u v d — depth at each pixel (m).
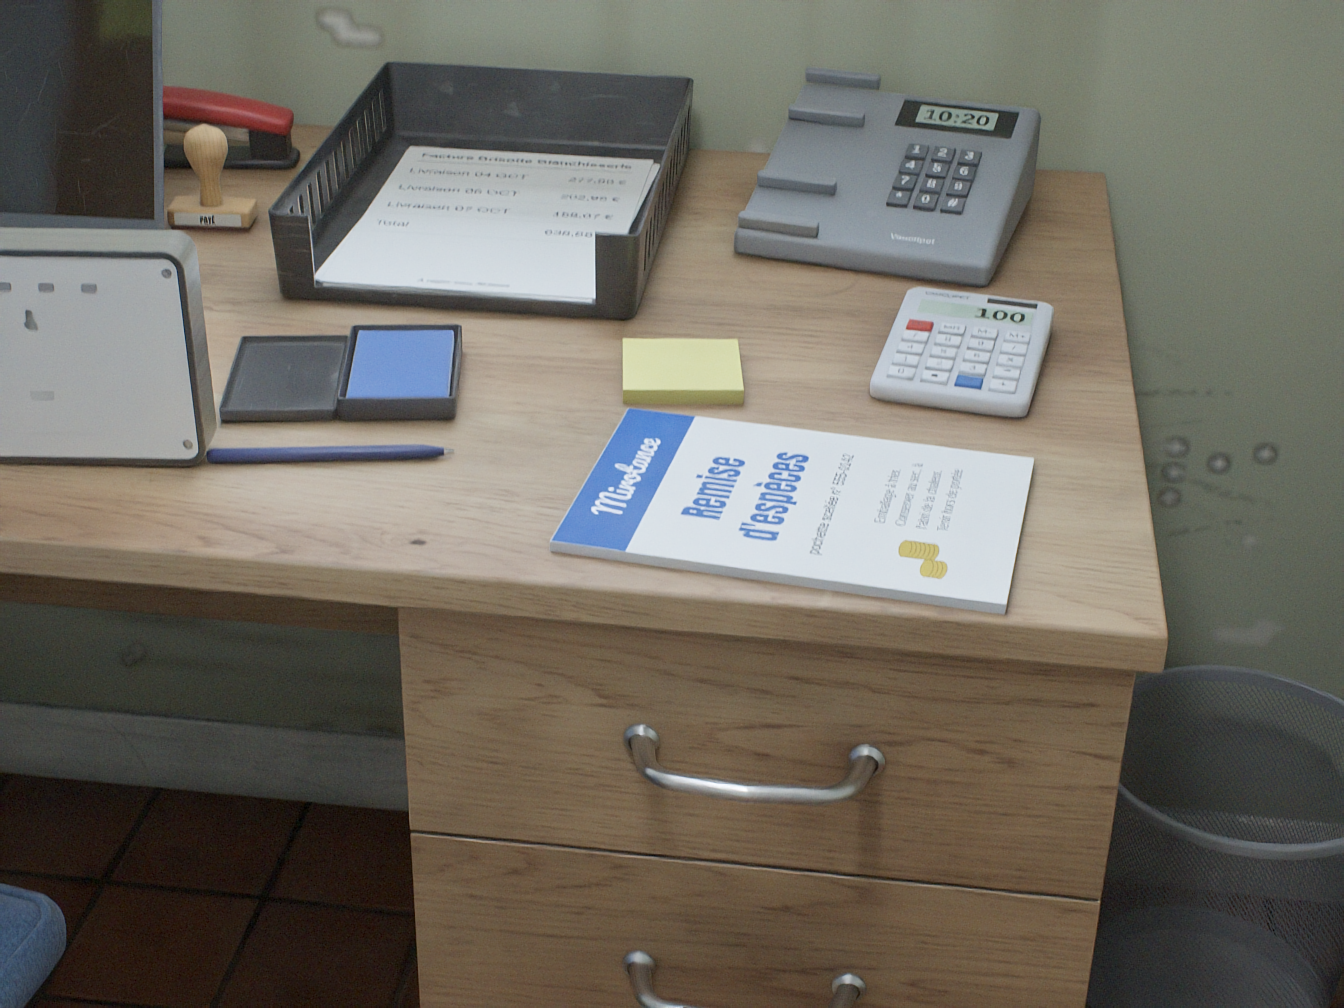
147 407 1.192
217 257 1.491
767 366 1.346
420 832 1.232
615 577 1.113
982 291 1.459
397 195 1.583
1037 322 1.369
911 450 1.233
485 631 1.152
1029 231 1.559
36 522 1.155
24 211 1.478
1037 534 1.160
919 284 1.468
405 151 1.680
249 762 2.103
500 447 1.242
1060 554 1.141
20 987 1.246
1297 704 1.829
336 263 1.465
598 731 1.175
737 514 1.162
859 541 1.138
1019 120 1.572
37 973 1.263
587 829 1.211
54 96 1.460
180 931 1.946
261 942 1.934
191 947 1.927
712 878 1.216
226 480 1.200
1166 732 1.864
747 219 1.494
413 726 1.191
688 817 1.196
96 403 1.192
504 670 1.163
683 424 1.258
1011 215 1.515
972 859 1.183
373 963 1.911
